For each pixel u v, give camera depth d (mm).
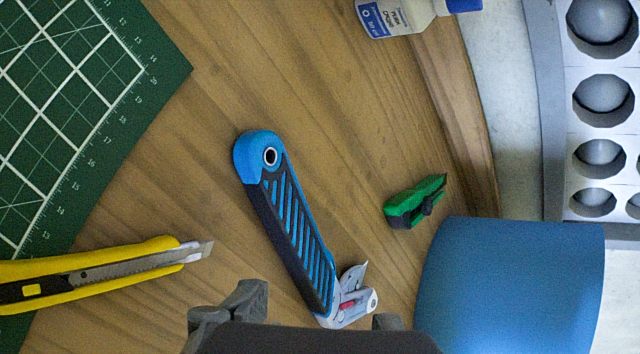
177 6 179
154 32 167
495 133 518
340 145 307
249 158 206
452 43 392
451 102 465
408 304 440
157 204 179
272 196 218
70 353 135
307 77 270
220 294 212
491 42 400
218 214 211
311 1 271
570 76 406
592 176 527
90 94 143
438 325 439
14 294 106
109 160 153
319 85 282
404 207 368
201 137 199
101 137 150
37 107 123
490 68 432
